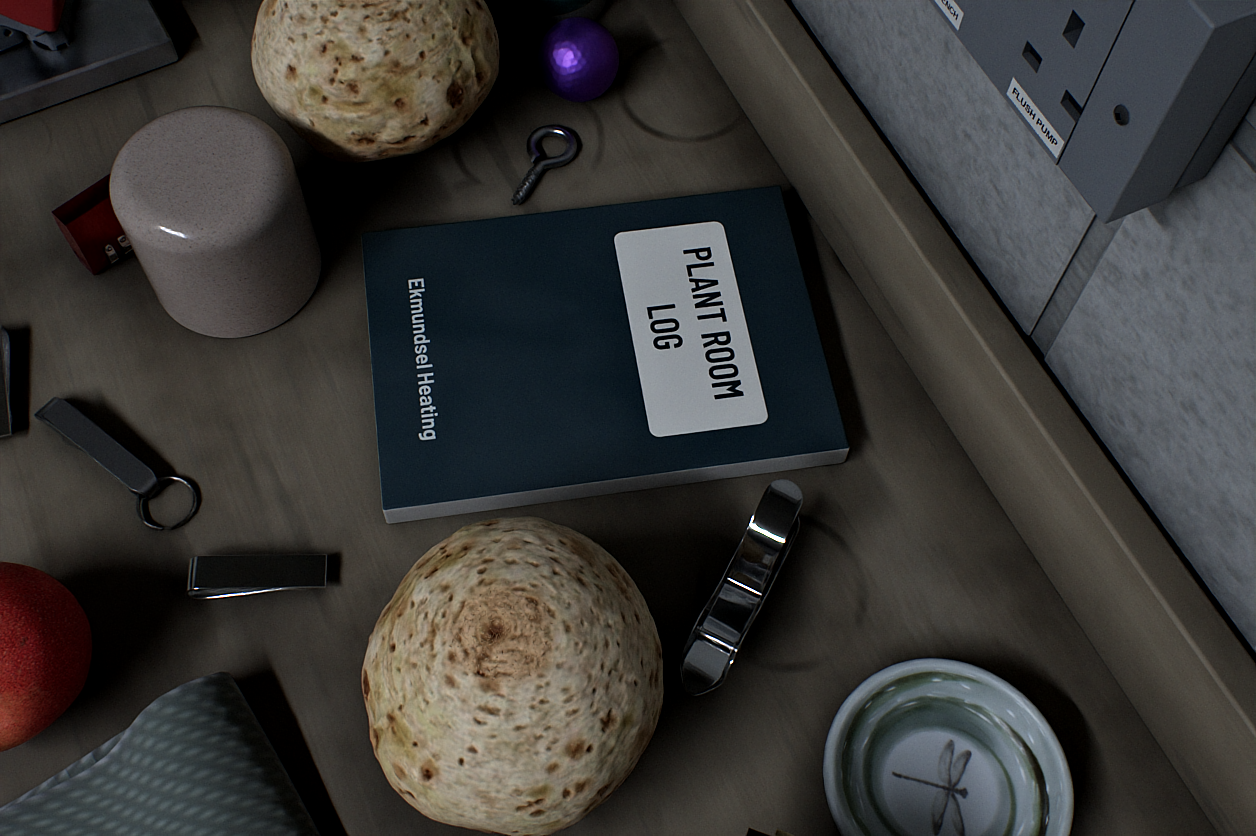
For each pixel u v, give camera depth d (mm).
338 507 610
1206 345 476
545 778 478
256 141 609
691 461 607
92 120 716
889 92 618
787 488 562
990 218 577
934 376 629
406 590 507
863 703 550
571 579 493
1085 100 422
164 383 640
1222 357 470
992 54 459
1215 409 484
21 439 624
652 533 607
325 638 581
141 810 526
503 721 471
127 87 727
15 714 512
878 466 625
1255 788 510
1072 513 558
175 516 607
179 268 602
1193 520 521
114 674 572
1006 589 597
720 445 611
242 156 605
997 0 446
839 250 676
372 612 586
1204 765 536
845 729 544
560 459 606
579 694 476
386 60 627
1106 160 423
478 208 693
